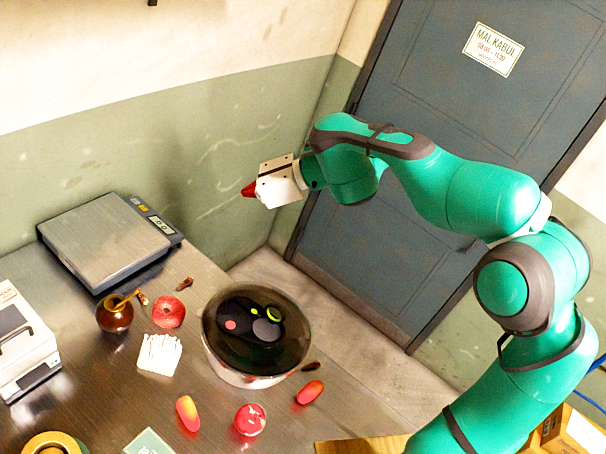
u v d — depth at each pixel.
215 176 1.712
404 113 1.828
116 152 1.177
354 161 0.765
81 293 1.034
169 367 0.937
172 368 0.942
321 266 2.498
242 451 0.890
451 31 1.568
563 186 1.583
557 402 0.530
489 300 0.505
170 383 0.949
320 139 0.747
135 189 1.347
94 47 0.906
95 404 0.856
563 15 1.323
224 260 2.314
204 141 1.502
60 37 0.819
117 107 1.078
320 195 2.281
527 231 0.540
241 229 2.250
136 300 1.075
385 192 2.052
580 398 1.903
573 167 1.532
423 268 2.111
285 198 0.927
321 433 0.976
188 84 1.250
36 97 0.860
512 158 1.645
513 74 1.510
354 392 1.085
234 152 1.719
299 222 2.443
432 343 2.289
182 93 1.254
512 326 0.502
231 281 1.222
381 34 1.724
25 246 1.071
